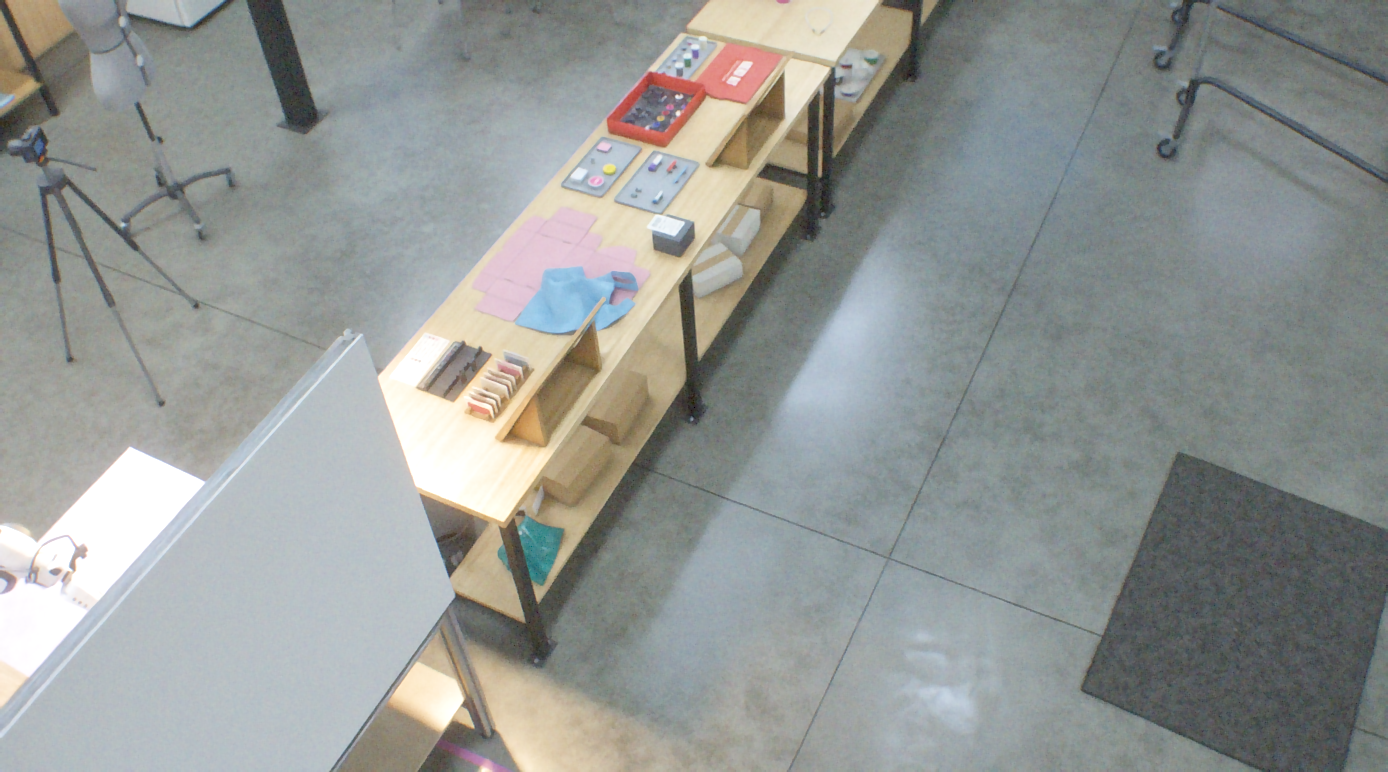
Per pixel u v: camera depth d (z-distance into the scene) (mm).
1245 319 5205
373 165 6257
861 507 4658
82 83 6964
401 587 3253
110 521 3786
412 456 3819
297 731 3000
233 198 6144
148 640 2418
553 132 6357
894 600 4376
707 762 4003
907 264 5544
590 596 4457
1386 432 4752
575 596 4460
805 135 5775
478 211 5960
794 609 4375
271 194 6147
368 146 6370
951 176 5946
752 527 4624
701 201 4570
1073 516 4574
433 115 6522
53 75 7046
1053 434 4842
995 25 6819
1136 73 6449
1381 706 3982
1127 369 5050
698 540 4597
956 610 4334
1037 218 5709
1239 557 4401
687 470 4823
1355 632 4165
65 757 2294
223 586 2584
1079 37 6702
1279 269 5399
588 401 3934
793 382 5102
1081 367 5072
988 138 6132
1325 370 4986
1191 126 6121
